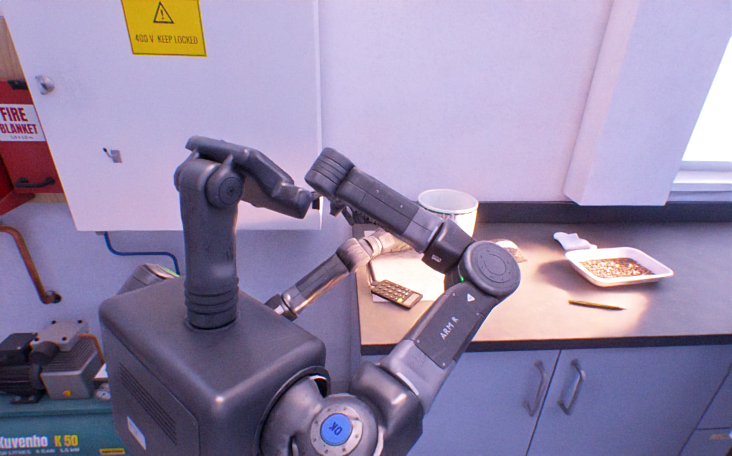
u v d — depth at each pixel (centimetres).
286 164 105.0
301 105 98.5
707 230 140.8
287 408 43.0
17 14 85.6
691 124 119.0
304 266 145.4
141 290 55.6
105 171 102.3
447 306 53.6
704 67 111.6
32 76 91.2
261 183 46.1
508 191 137.8
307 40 92.0
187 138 100.1
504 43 116.0
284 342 48.3
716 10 105.0
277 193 47.8
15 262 136.1
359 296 98.5
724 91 141.5
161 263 140.5
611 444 109.8
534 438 106.0
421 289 101.7
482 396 97.0
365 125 123.8
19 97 105.5
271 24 90.0
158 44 90.1
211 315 48.2
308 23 90.4
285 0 88.1
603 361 94.5
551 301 99.2
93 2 85.6
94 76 92.1
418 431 46.1
